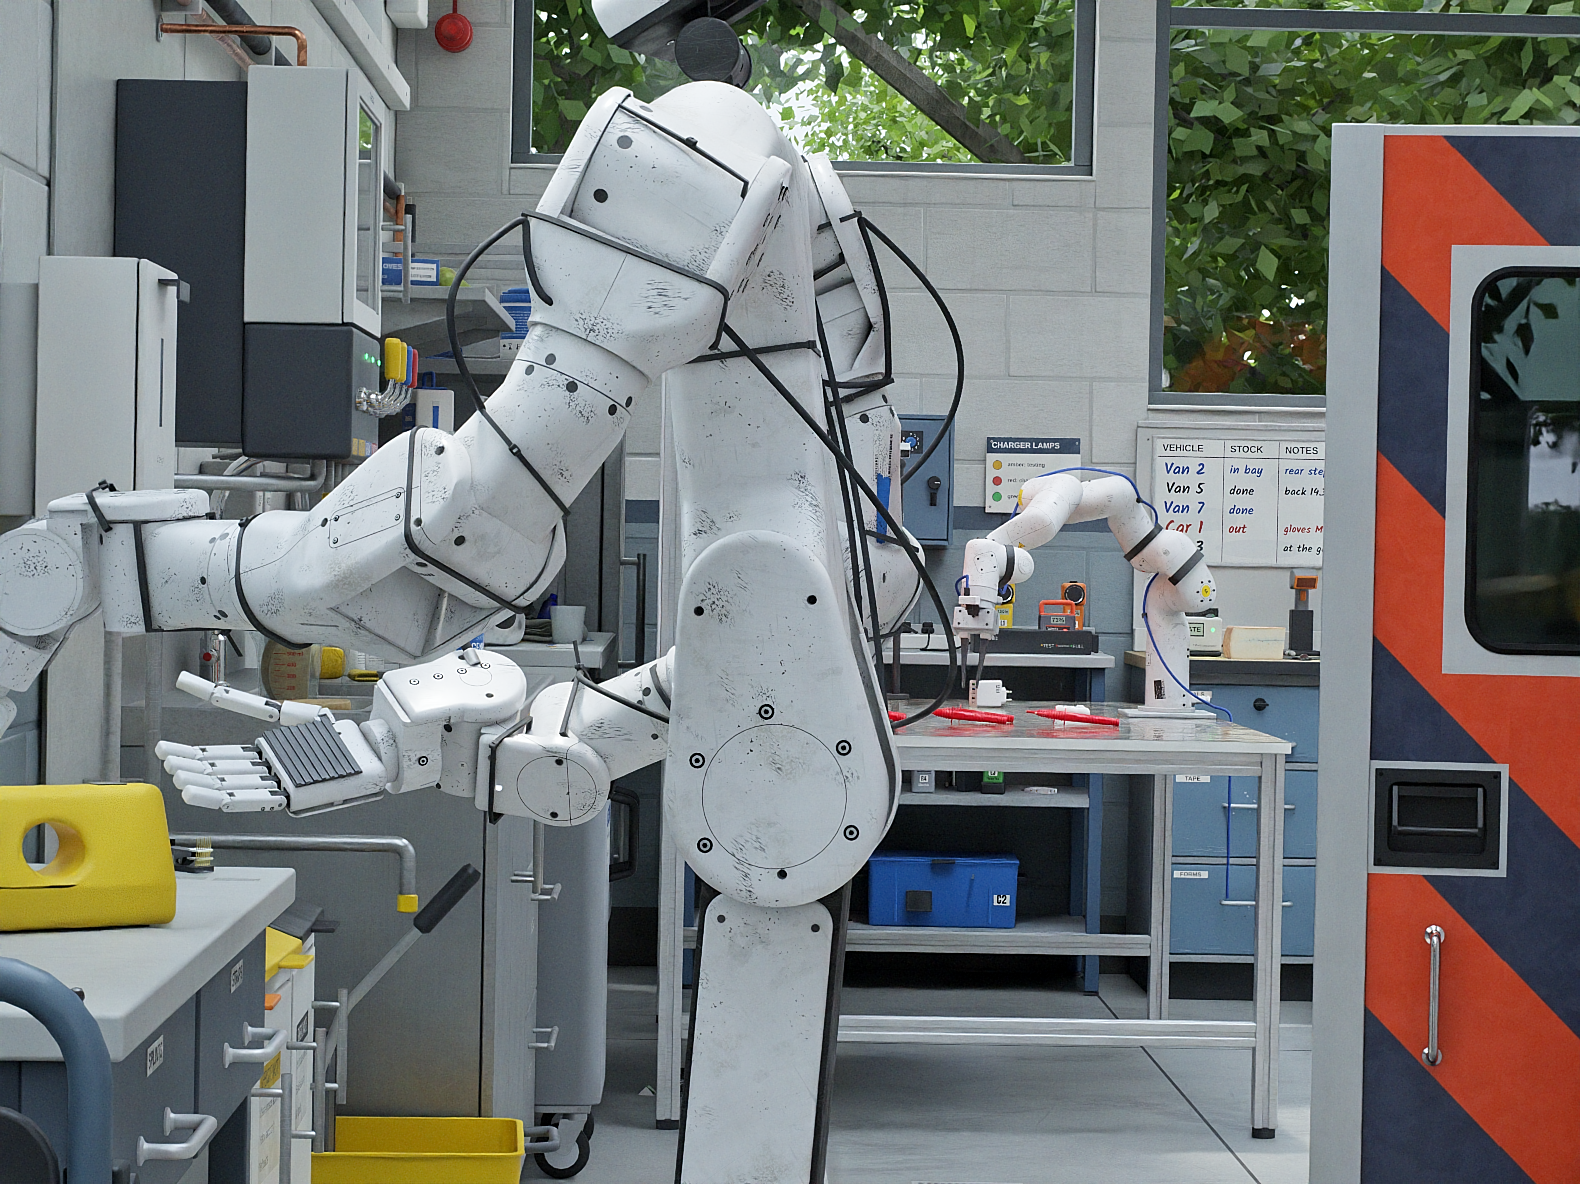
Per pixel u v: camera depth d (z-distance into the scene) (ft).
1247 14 34.684
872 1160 23.989
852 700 9.111
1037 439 34.318
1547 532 34.356
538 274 8.524
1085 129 34.663
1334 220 16.075
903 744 25.010
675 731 9.147
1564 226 15.993
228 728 17.859
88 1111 7.150
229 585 8.840
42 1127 8.455
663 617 24.944
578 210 8.651
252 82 17.683
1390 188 16.073
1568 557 34.378
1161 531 28.123
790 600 9.116
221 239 17.756
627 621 34.310
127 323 14.961
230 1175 11.827
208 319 17.761
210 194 17.752
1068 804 32.755
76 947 9.662
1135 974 33.881
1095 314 34.367
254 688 20.119
